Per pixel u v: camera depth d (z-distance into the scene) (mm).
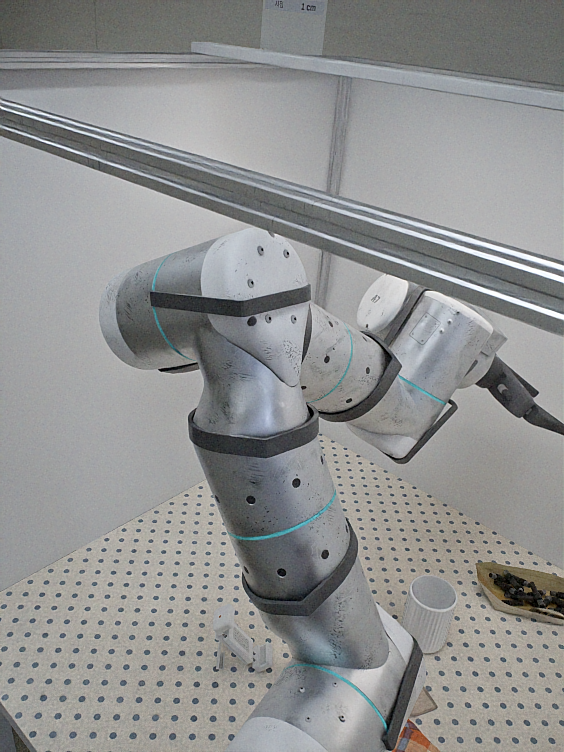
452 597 1109
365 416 774
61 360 1076
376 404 759
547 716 1037
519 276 230
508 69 1322
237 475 535
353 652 590
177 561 1264
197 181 336
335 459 1592
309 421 551
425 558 1322
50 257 990
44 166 928
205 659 1080
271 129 1224
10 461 1078
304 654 604
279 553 549
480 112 1152
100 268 1063
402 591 1242
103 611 1148
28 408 1064
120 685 1028
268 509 539
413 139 1255
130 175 365
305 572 553
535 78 1293
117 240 1067
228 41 1794
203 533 1336
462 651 1133
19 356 1016
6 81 847
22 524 1147
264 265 516
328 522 561
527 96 711
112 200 1031
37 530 1178
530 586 1229
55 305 1028
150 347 572
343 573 567
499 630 1178
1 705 993
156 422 1298
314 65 884
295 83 1224
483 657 1125
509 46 1307
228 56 982
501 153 1149
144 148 355
